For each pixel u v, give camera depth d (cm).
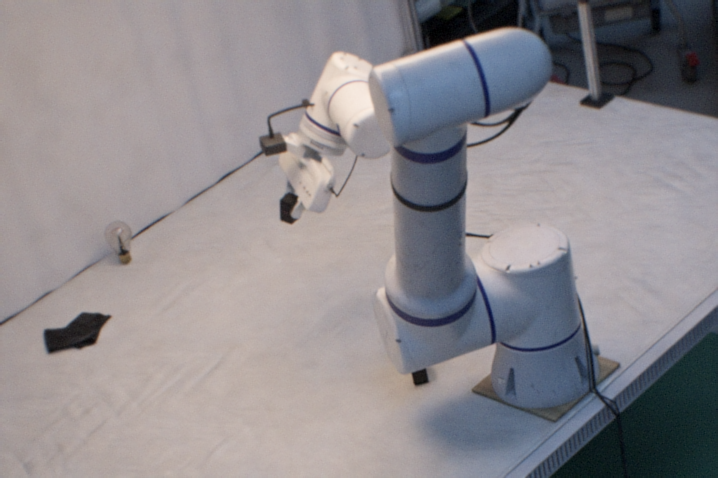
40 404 349.7
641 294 340.9
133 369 353.6
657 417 406.6
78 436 338.0
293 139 329.9
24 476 330.6
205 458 324.3
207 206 403.7
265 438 325.9
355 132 305.5
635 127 395.9
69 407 346.8
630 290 342.8
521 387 315.2
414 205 270.6
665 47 613.8
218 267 380.2
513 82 252.4
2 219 370.4
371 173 401.6
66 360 361.2
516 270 301.6
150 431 334.8
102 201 388.4
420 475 308.2
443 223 275.0
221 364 348.9
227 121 409.4
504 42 252.5
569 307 308.9
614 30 632.6
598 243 358.9
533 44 253.5
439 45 544.4
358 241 377.8
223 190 408.6
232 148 413.2
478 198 383.1
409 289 292.8
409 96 249.5
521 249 306.1
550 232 308.9
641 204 368.2
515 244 307.9
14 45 359.6
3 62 358.8
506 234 311.2
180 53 392.7
